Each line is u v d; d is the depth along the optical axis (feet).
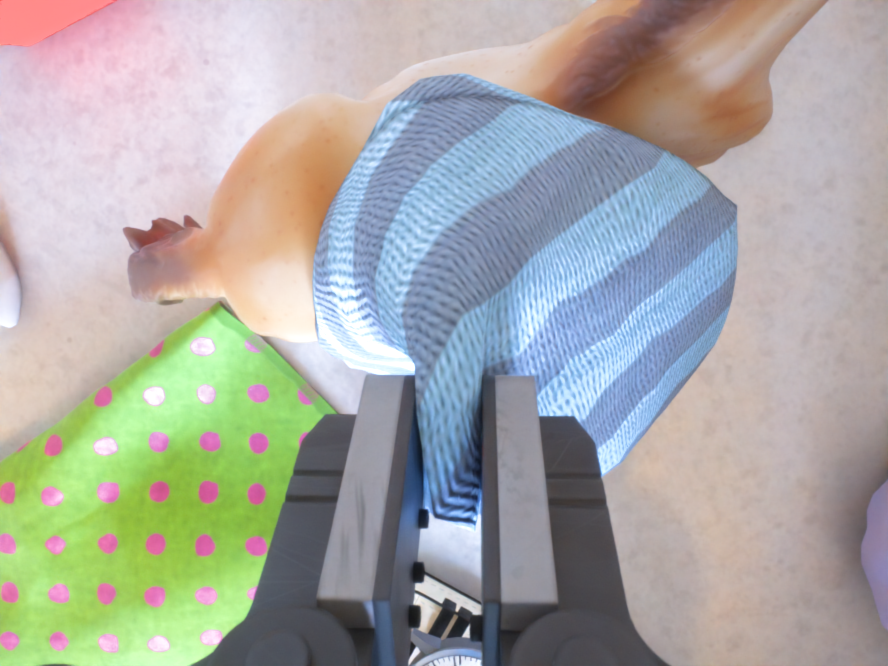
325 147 0.486
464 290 0.307
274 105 0.900
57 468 0.927
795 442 0.894
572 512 0.262
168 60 0.905
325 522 0.260
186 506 0.947
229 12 0.892
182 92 0.909
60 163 0.933
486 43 0.870
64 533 0.941
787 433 0.894
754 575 0.919
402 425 0.283
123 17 0.904
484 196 0.339
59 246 0.947
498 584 0.221
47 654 0.958
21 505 0.934
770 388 0.889
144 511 0.948
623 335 0.416
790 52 0.841
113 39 0.908
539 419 0.306
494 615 0.219
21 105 0.929
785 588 0.917
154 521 0.945
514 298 0.335
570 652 0.193
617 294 0.401
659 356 0.456
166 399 0.929
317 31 0.885
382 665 0.234
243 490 0.945
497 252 0.329
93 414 0.922
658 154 0.433
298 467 0.283
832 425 0.888
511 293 0.332
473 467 0.304
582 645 0.194
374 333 0.378
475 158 0.353
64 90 0.921
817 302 0.872
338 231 0.392
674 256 0.435
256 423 0.942
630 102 0.466
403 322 0.318
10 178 0.941
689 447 0.906
